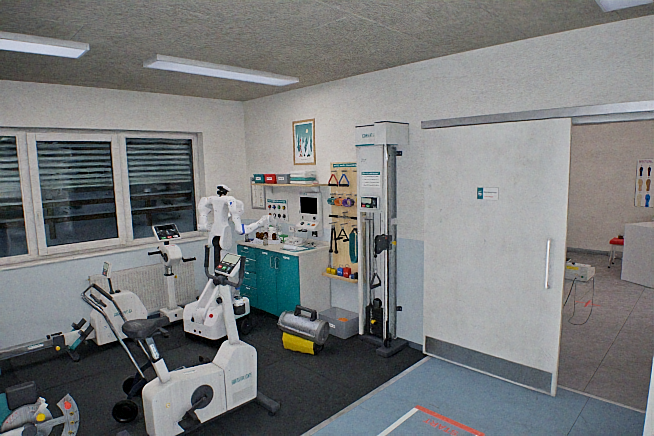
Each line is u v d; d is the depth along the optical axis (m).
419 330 3.998
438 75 3.558
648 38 2.477
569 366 3.560
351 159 4.382
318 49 3.228
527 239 3.116
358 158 4.044
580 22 2.623
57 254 4.310
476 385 3.323
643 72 2.521
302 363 3.802
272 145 5.314
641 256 5.779
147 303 4.830
